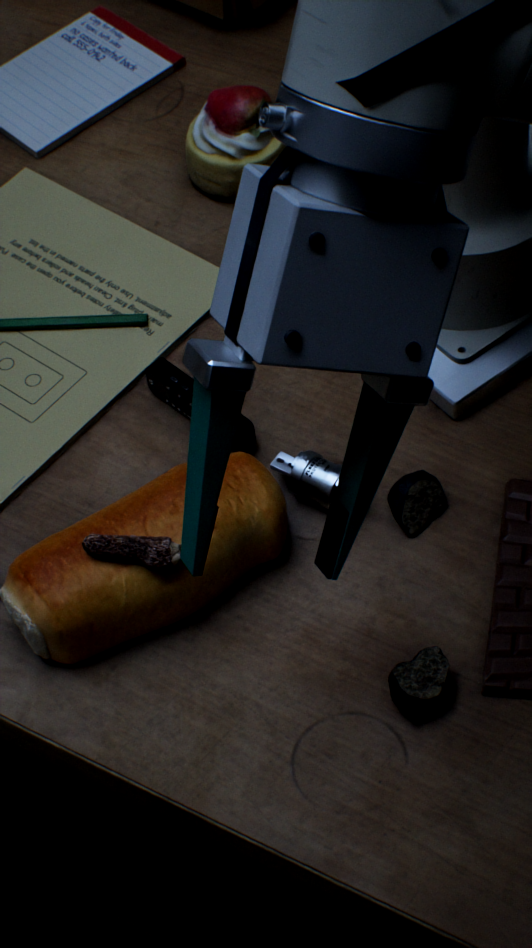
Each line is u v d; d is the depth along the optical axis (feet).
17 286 3.916
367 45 1.983
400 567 3.376
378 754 3.126
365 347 2.175
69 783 5.328
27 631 3.220
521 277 3.559
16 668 3.305
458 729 3.144
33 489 3.573
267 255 2.114
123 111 4.297
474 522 3.427
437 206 2.216
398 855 3.000
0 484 3.563
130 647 3.314
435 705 3.179
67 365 3.752
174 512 3.274
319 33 2.015
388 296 2.154
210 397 2.192
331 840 3.029
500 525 3.417
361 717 3.177
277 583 3.377
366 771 3.107
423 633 3.278
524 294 3.607
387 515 3.456
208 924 5.001
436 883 2.961
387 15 1.966
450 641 3.261
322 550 2.417
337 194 2.079
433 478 3.424
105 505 3.531
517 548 3.349
